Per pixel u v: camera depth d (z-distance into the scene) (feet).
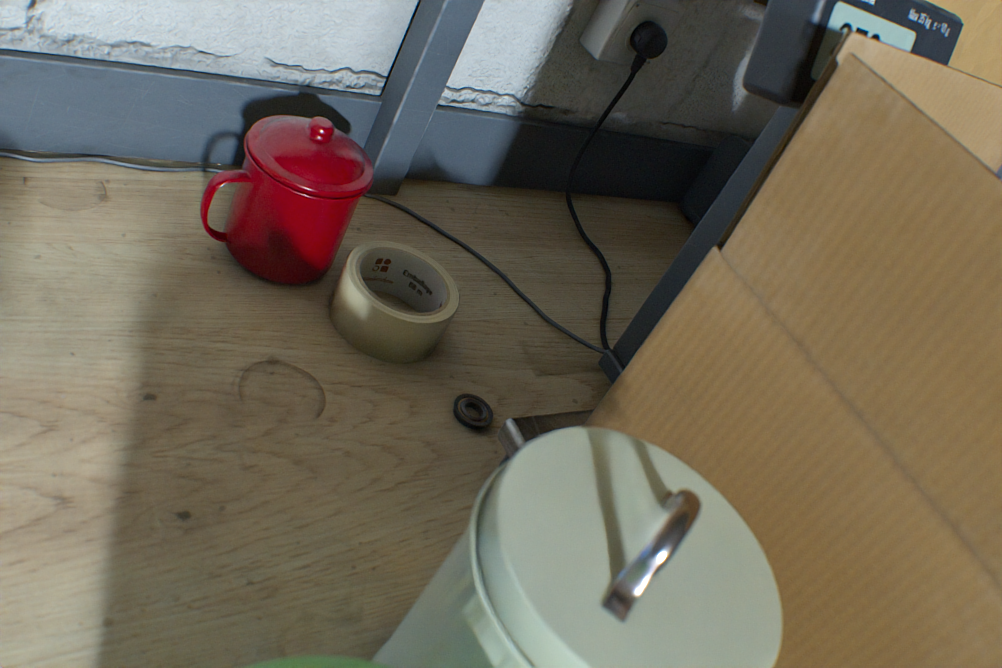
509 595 1.205
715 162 3.761
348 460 2.095
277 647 1.669
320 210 2.298
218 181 2.250
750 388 1.753
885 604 1.519
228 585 1.721
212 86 2.532
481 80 3.050
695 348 1.863
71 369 1.934
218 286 2.340
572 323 2.926
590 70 3.245
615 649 1.175
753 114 3.872
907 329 1.466
